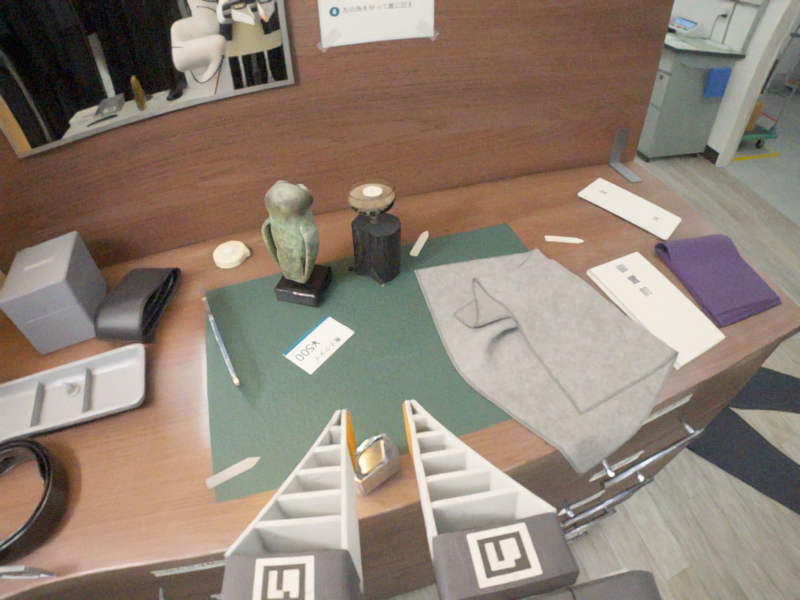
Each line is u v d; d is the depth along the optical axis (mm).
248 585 109
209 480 402
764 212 2294
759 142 2937
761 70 2165
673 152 2639
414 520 480
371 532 466
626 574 96
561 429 437
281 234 506
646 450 682
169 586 444
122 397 467
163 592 435
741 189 2482
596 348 508
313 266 545
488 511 138
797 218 2263
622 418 442
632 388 468
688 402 564
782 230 2161
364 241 566
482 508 136
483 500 134
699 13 2380
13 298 439
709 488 1167
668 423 603
